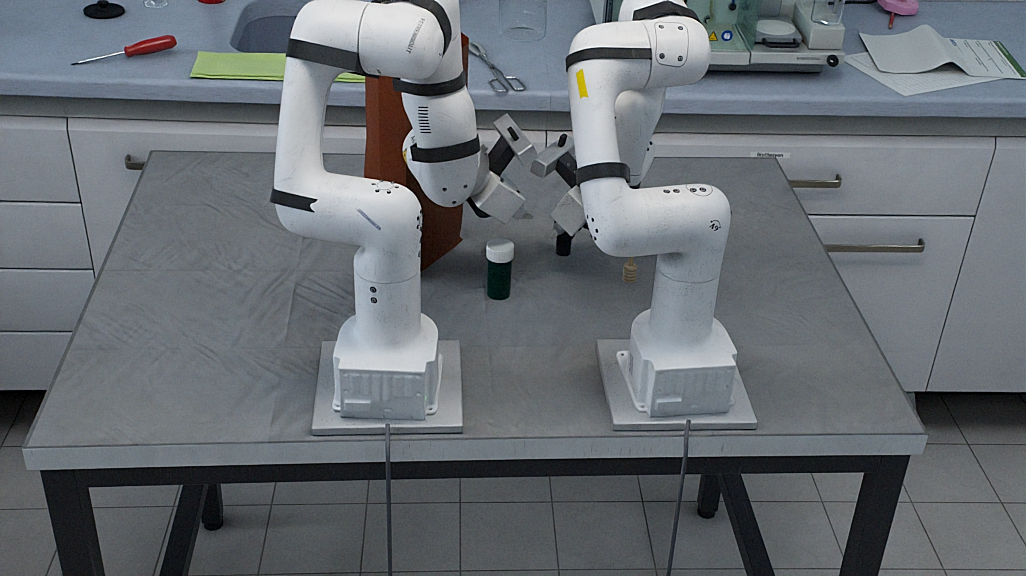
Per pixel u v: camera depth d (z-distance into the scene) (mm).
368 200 1385
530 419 1523
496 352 1641
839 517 2640
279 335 1648
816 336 1715
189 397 1526
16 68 2218
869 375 1642
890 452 1552
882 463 1575
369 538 2510
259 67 2273
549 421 1521
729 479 2391
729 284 1820
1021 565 2552
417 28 1363
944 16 2723
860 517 1647
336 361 1468
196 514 2237
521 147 1628
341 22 1371
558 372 1610
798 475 2748
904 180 2466
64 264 2447
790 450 1537
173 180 2002
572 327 1701
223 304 1704
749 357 1662
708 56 1442
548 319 1715
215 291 1731
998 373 2755
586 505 2626
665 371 1481
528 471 1533
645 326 1551
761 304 1778
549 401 1556
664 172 2124
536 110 2290
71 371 1559
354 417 1487
